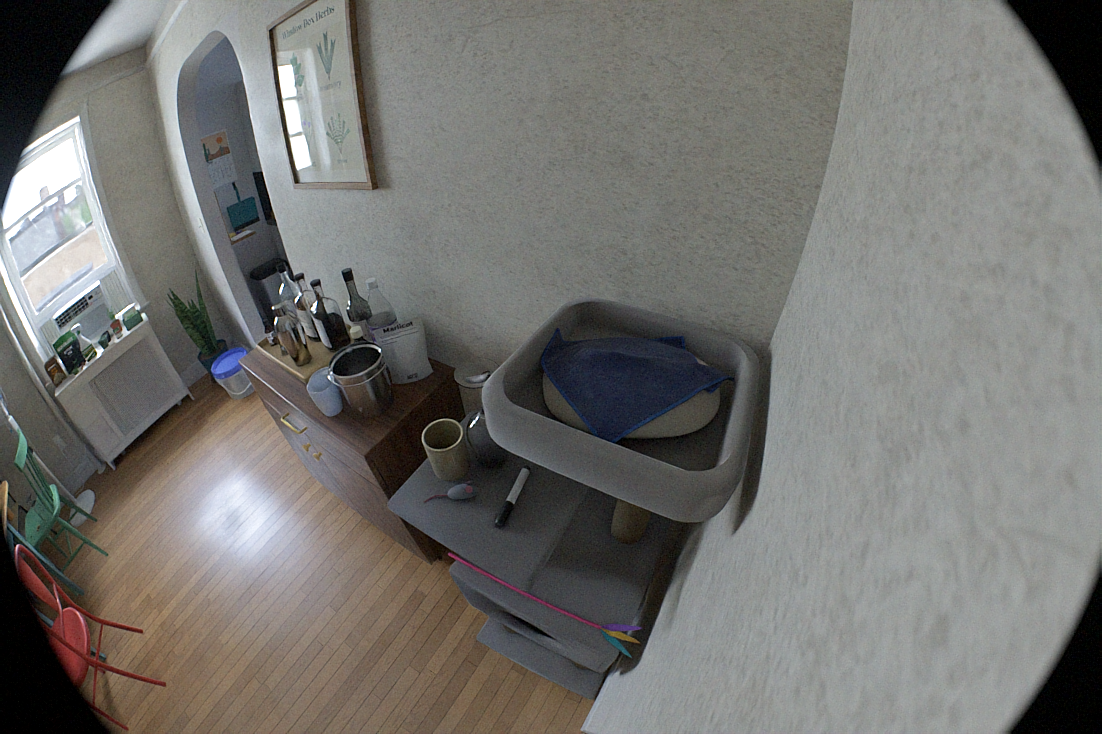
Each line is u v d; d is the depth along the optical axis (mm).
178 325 2099
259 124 925
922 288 146
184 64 945
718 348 617
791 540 235
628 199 611
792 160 451
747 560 321
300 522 1578
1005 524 57
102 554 1107
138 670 747
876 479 151
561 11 456
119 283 1654
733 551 387
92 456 1456
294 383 1050
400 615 1304
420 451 1080
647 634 775
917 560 95
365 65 651
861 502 158
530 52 520
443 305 997
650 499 428
